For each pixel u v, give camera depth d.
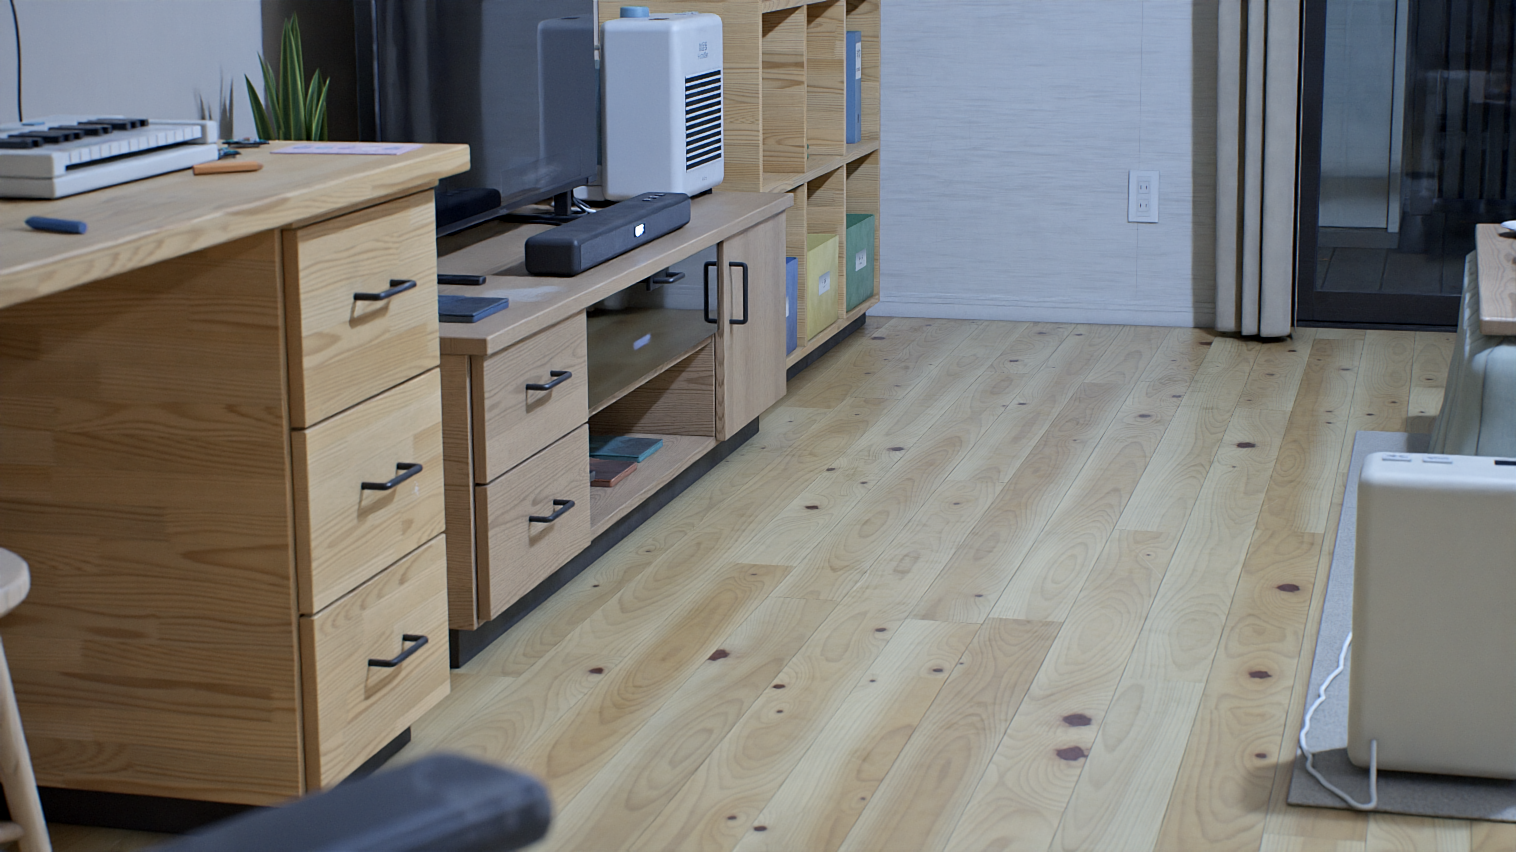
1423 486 2.889
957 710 3.259
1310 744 3.106
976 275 6.154
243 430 2.711
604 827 2.864
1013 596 3.777
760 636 3.586
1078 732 3.171
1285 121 5.714
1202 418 5.014
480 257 4.029
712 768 3.053
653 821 2.881
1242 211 5.818
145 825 2.860
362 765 3.015
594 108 4.508
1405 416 5.020
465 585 3.398
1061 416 5.043
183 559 2.759
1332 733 3.145
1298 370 5.497
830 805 2.927
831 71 5.657
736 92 4.978
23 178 2.493
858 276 5.914
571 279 3.798
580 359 3.719
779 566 3.952
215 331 2.696
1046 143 6.050
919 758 3.082
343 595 2.834
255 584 2.743
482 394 3.352
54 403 2.762
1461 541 2.888
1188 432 4.888
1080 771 3.032
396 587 2.962
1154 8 5.925
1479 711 2.921
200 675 2.782
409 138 3.710
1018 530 4.160
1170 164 5.986
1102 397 5.225
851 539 4.111
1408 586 2.913
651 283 4.047
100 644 2.806
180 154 2.727
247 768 2.790
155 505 2.755
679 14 4.713
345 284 2.785
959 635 3.584
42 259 2.105
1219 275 5.852
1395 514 2.901
